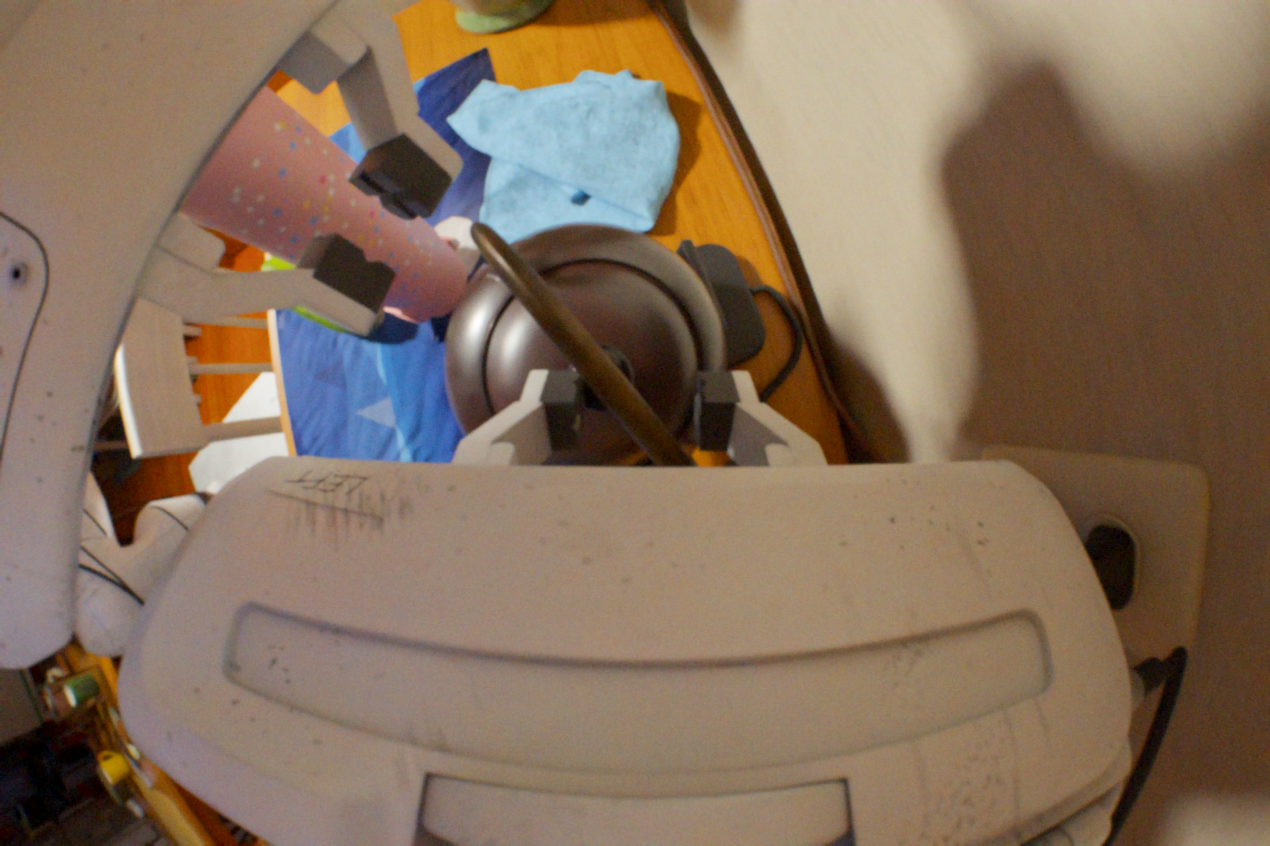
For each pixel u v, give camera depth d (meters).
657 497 0.076
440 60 0.337
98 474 1.235
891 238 0.189
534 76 0.326
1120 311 0.072
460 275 0.314
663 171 0.305
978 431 0.163
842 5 0.129
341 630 0.057
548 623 0.058
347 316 0.072
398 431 0.341
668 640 0.056
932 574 0.060
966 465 0.080
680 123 0.313
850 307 0.266
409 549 0.067
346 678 0.051
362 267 0.071
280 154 0.124
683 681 0.054
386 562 0.064
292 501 0.073
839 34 0.144
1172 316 0.053
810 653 0.054
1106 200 0.064
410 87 0.063
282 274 0.058
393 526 0.070
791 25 0.176
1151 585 0.065
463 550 0.067
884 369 0.245
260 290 0.055
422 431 0.339
